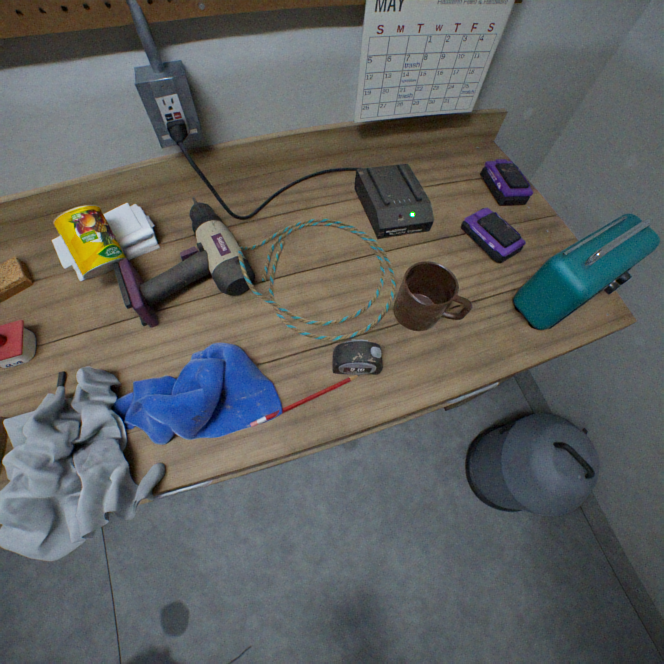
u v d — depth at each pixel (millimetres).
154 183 631
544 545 1207
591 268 466
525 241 682
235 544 1157
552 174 985
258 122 616
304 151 694
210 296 582
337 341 560
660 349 822
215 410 493
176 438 475
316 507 1237
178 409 427
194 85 510
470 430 1398
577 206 942
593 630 1083
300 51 517
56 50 404
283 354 543
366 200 653
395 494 1274
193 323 555
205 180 527
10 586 1029
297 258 622
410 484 1293
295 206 677
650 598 1042
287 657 1008
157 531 1151
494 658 1036
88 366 510
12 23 353
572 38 632
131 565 1092
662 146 674
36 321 536
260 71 527
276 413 493
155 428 443
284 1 426
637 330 875
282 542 1173
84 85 450
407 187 648
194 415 435
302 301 585
